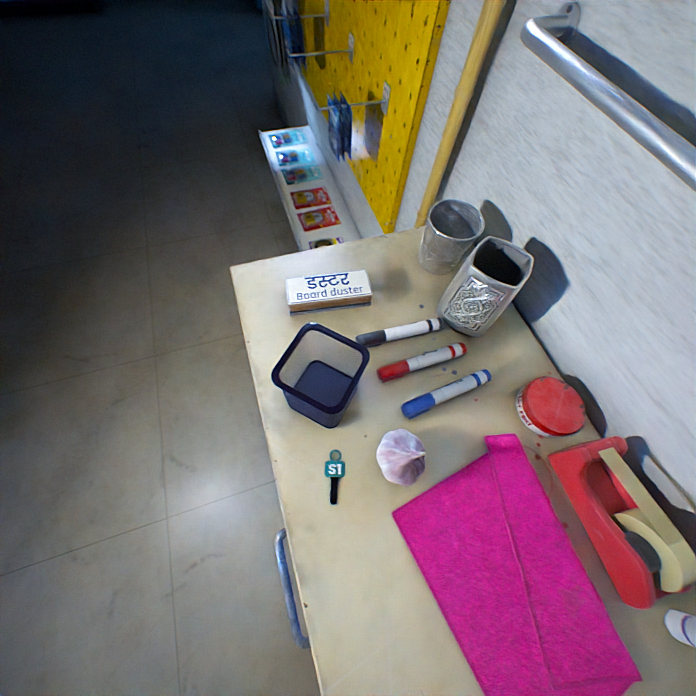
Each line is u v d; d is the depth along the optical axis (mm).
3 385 1173
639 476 368
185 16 2600
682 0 237
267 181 1752
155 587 932
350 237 1114
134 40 2378
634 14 265
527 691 284
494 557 329
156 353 1262
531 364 435
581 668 291
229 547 986
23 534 973
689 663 301
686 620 299
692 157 215
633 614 315
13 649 857
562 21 309
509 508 348
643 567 291
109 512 1010
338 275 449
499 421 396
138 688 836
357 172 928
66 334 1278
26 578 925
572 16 306
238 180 1743
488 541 335
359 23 681
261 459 1105
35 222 1532
